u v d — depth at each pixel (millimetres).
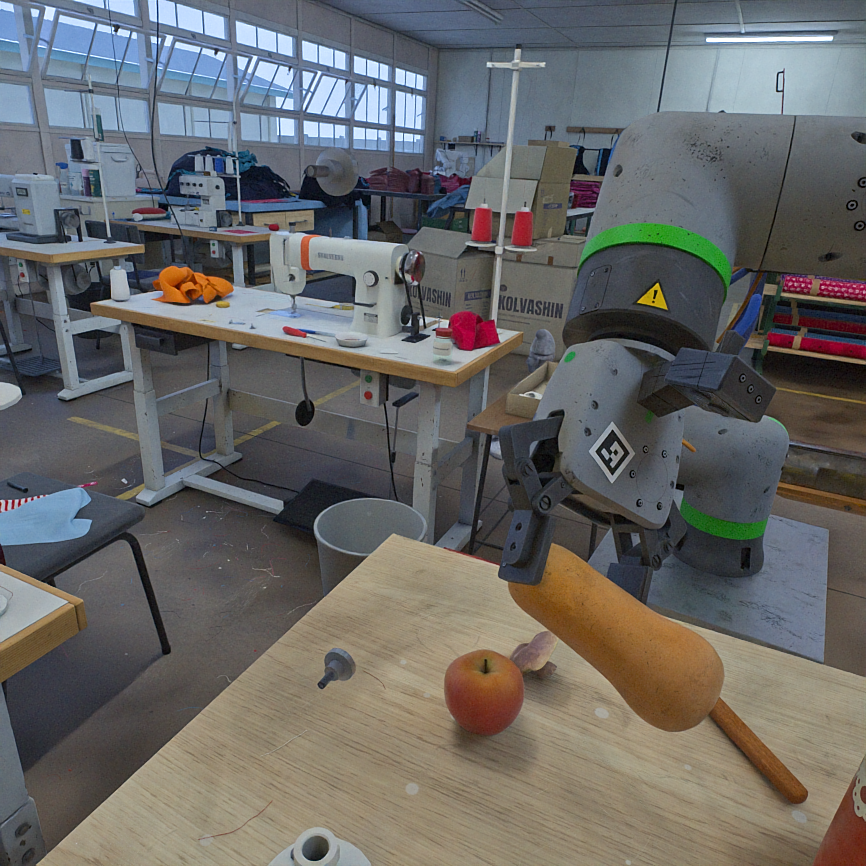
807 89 9265
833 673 667
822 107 9256
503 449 391
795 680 655
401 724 577
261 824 484
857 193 415
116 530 1517
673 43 9622
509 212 4348
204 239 4603
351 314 2273
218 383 2680
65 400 3415
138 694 1633
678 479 1078
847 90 9080
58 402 3405
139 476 2700
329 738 559
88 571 2087
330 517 1860
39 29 5139
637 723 592
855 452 2261
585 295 443
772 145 432
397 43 10079
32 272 3238
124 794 501
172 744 545
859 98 9052
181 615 1916
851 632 2013
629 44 9895
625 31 8990
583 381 410
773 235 445
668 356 420
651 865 472
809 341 4344
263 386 3809
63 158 5748
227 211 4887
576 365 422
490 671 560
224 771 524
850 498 2223
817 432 3606
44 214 3362
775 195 432
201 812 490
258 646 1814
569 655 670
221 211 4544
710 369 368
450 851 473
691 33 8870
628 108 10296
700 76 9758
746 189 438
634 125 486
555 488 388
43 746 1479
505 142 11257
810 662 680
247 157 5318
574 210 5160
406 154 10992
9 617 751
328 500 2374
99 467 2754
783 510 2732
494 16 8329
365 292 2006
